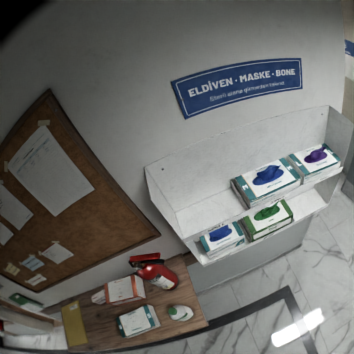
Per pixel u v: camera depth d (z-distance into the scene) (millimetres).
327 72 440
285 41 337
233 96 481
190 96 447
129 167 568
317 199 1006
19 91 191
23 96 212
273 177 718
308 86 493
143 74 354
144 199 699
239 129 590
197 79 409
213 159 661
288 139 685
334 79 467
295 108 570
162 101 437
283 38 327
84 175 506
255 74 431
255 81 451
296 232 1522
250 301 1762
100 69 292
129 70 329
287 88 488
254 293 1791
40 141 342
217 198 798
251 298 1774
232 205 766
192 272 1391
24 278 735
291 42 339
